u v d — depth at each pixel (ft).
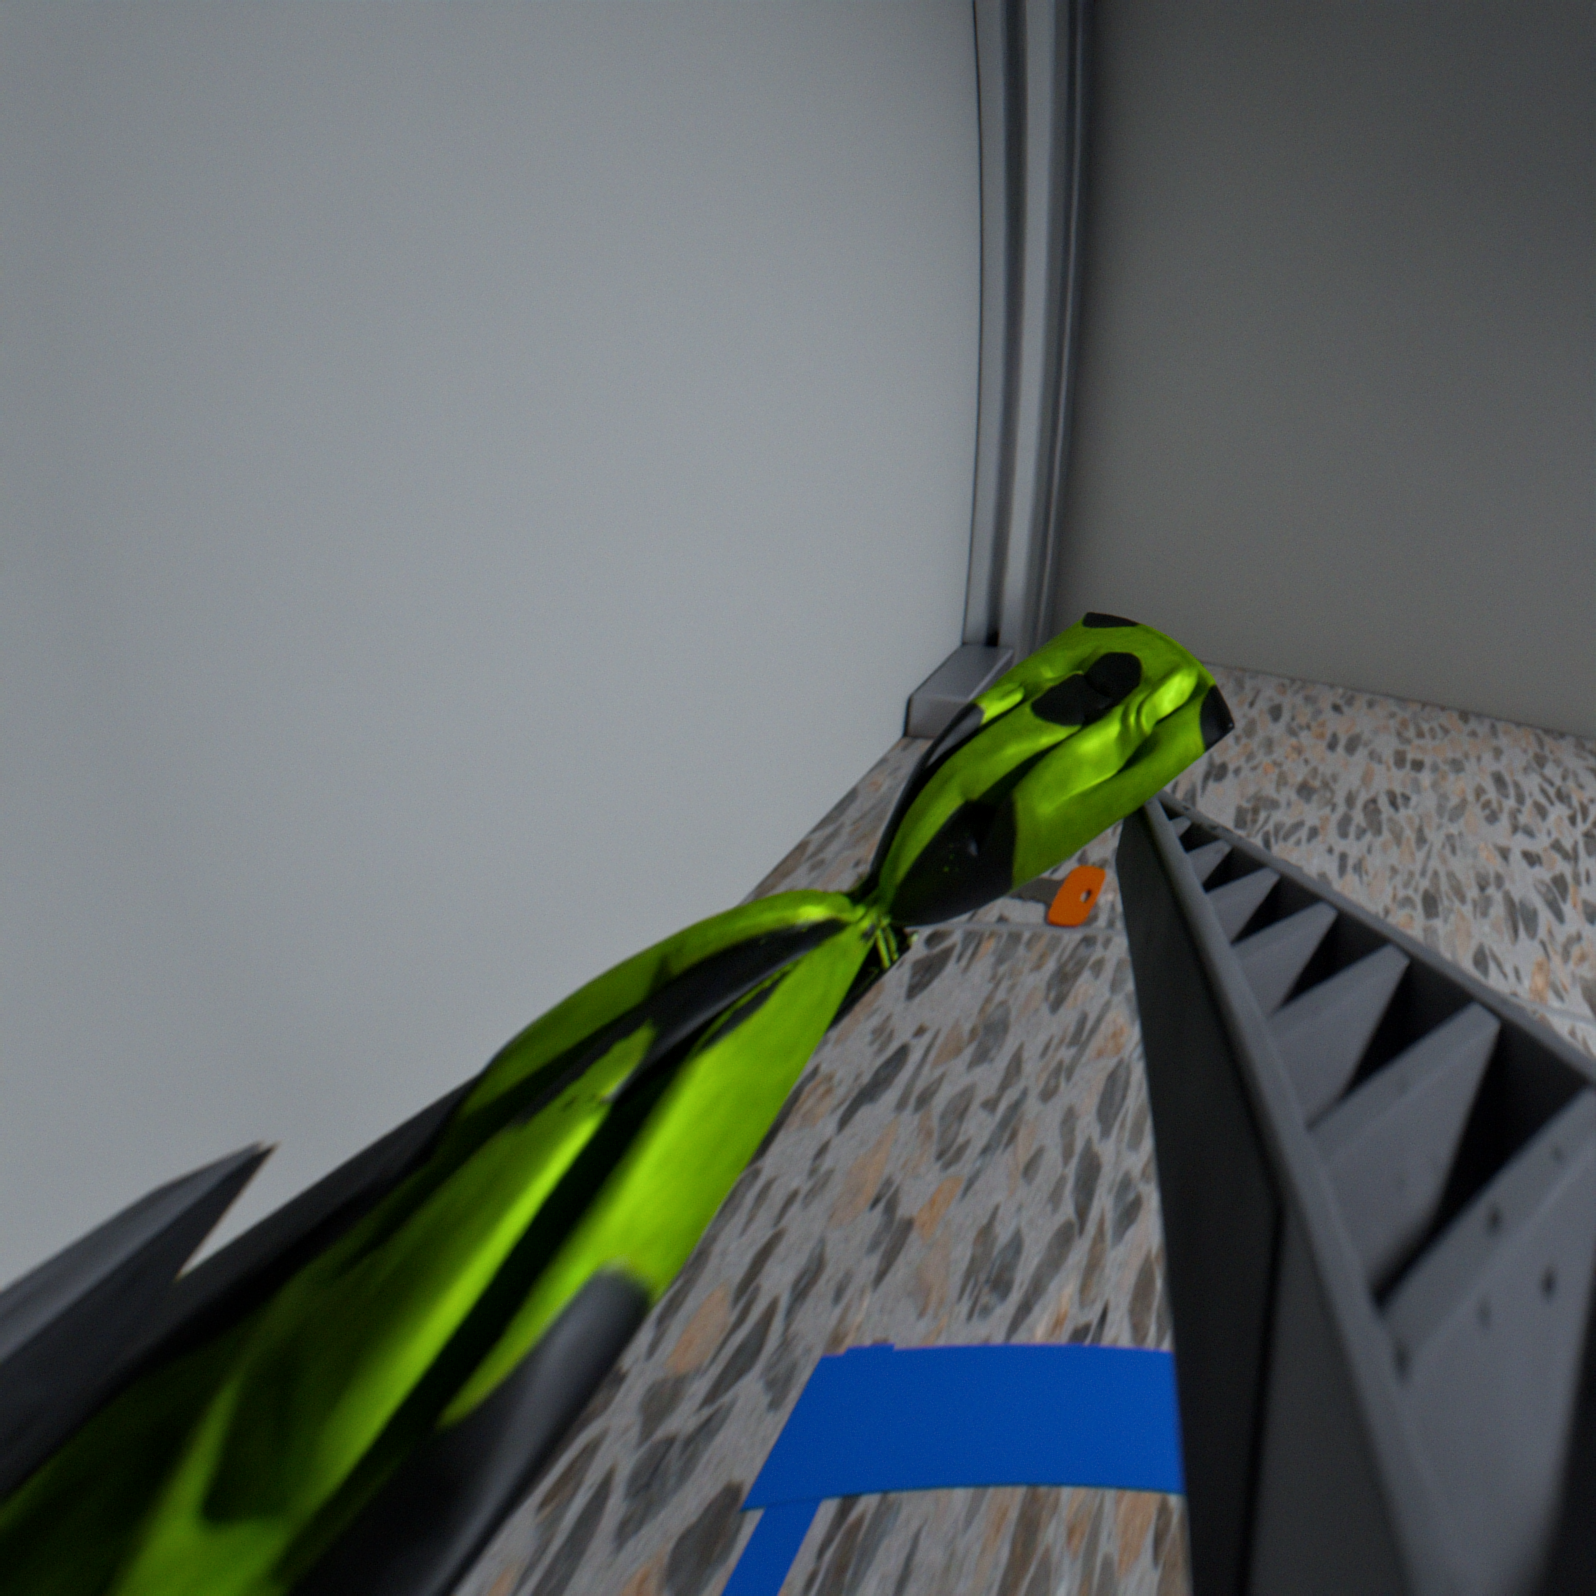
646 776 0.905
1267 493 1.477
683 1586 0.789
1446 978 0.263
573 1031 0.305
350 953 0.746
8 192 0.503
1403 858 1.324
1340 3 1.139
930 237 1.045
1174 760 0.399
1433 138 1.211
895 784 1.283
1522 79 1.176
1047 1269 0.899
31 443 0.528
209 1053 0.706
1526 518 1.493
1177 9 1.147
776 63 0.788
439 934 0.796
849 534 1.053
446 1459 0.249
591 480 0.737
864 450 1.030
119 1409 0.273
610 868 0.916
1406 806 1.418
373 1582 0.243
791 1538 0.801
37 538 0.541
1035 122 1.090
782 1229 0.909
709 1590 0.788
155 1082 0.690
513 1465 0.253
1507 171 1.230
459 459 0.658
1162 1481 0.831
